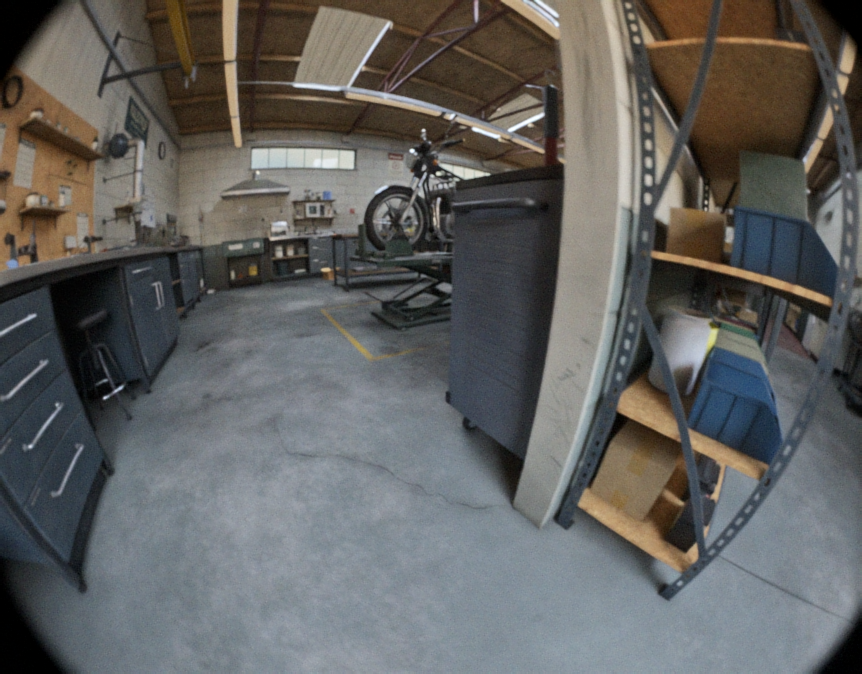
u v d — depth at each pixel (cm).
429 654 39.5
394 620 47.6
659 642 30.9
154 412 108.2
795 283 25.3
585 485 66.4
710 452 39.2
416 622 47.5
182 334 225.1
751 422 34.7
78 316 72.5
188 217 408.3
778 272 28.0
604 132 41.5
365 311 310.0
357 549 66.8
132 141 131.7
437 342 225.9
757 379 41.1
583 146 46.1
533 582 57.2
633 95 40.8
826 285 19.4
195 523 60.7
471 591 56.1
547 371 65.7
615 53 34.0
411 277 559.9
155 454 82.2
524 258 73.8
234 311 308.3
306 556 61.7
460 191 89.3
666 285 80.0
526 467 76.1
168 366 159.4
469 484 93.6
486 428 100.0
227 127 372.6
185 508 64.5
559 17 36.9
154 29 94.2
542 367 75.2
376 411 135.2
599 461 87.6
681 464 76.1
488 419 98.3
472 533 74.2
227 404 127.7
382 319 275.9
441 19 225.4
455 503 85.5
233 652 28.9
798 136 25.3
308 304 339.6
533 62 329.3
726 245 176.3
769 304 79.9
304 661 33.1
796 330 288.9
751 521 52.4
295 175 510.6
